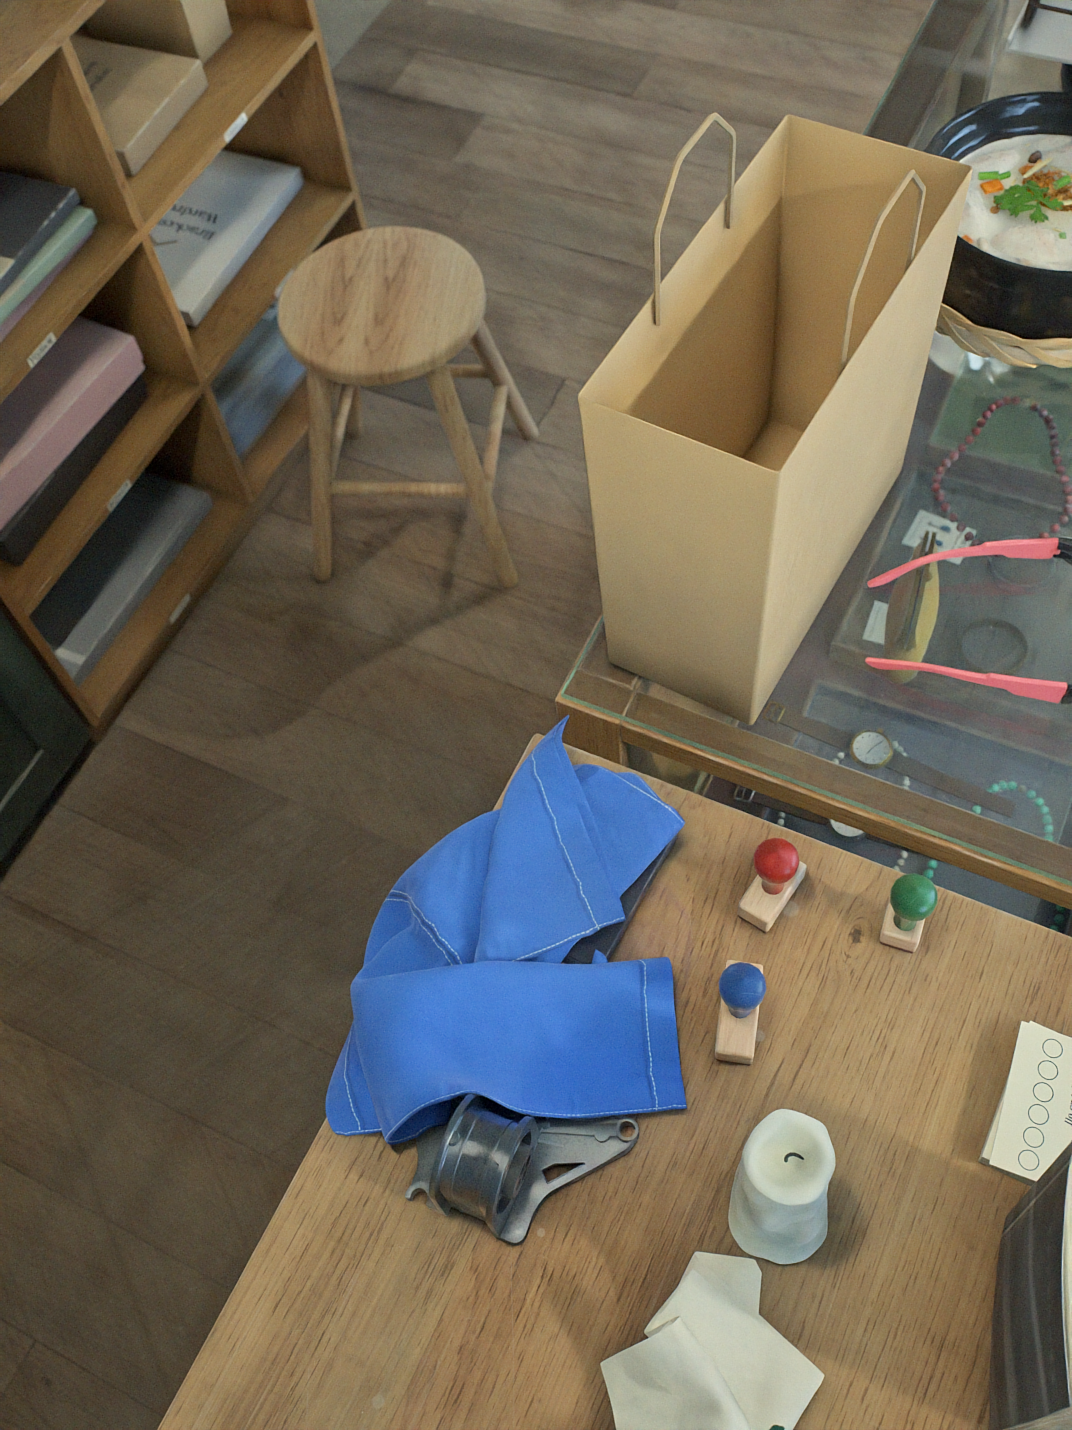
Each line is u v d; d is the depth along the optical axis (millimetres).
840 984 825
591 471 783
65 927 1939
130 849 1994
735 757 911
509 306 2509
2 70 1485
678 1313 720
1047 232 1035
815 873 863
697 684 915
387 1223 777
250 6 1954
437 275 1915
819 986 825
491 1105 794
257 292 2064
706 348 879
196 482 2228
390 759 2034
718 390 932
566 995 808
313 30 1937
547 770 873
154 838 2001
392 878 1932
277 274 2081
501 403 2165
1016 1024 803
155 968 1895
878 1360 718
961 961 825
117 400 1904
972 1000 812
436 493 2051
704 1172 775
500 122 2788
